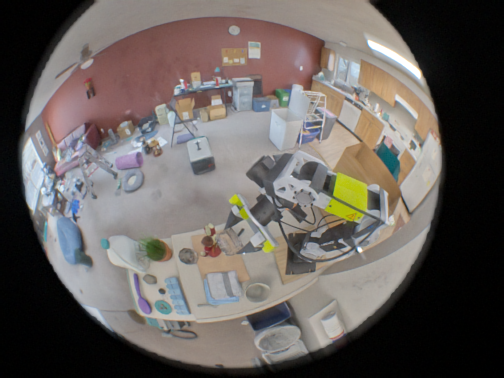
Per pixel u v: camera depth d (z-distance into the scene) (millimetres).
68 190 1475
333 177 206
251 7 1248
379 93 1543
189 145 1936
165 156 2219
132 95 2445
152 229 1328
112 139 2560
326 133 2371
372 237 128
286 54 2838
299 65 3139
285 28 2243
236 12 1569
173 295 340
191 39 2086
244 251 268
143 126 2935
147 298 303
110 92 2100
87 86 1544
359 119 2303
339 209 173
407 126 1029
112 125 2648
